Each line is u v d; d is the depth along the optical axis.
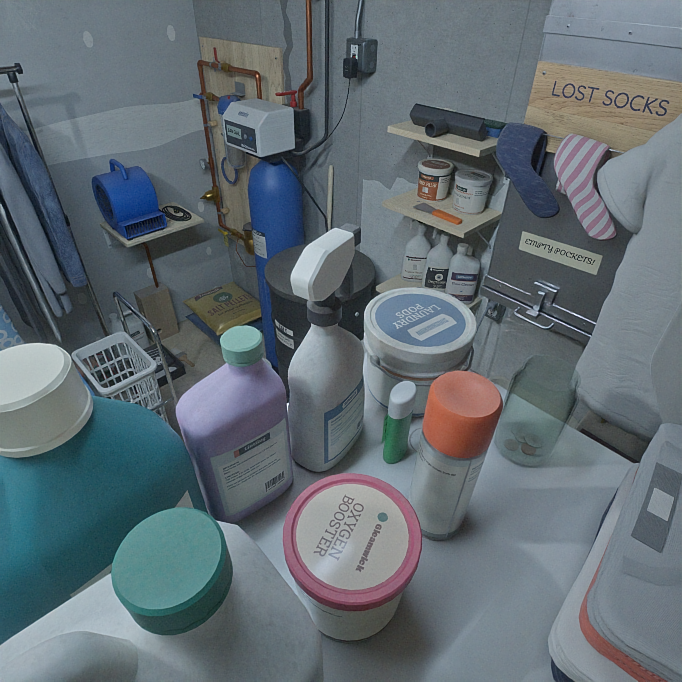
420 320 0.609
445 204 1.566
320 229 2.265
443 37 1.406
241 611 0.215
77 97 2.057
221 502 0.481
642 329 0.860
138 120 2.290
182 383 2.605
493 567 0.482
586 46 0.878
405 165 1.728
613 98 0.871
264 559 0.260
